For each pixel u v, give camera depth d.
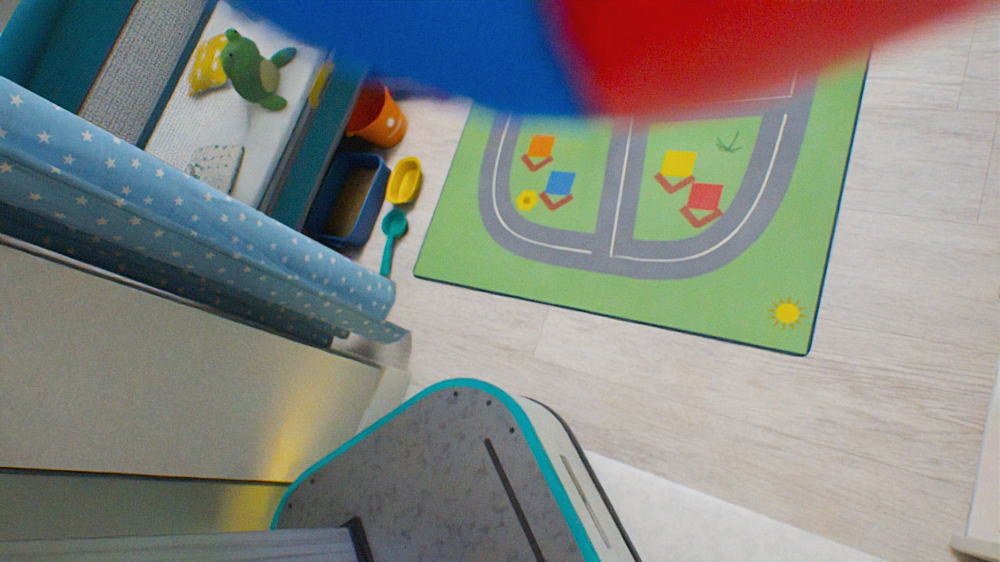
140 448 0.795
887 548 0.821
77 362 0.709
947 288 0.890
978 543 0.662
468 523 0.812
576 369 1.098
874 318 0.918
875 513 0.839
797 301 0.968
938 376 0.860
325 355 1.045
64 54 0.872
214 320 0.850
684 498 0.947
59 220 0.655
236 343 0.888
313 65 1.241
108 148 0.699
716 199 1.083
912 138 0.980
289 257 0.942
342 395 1.101
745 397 0.960
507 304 1.206
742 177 1.076
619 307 1.095
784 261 0.997
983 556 0.643
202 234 0.818
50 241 0.766
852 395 0.898
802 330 0.951
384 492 0.883
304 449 1.047
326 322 1.026
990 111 0.943
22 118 0.623
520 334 1.171
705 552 0.910
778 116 1.084
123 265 0.845
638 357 1.056
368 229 1.414
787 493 0.892
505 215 1.272
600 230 1.164
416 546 0.834
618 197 1.170
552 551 0.753
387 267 1.350
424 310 1.290
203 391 0.857
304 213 1.289
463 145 1.389
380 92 1.465
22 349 0.659
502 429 0.836
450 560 0.806
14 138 0.622
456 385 0.891
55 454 0.708
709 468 0.949
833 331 0.937
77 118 0.674
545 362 1.129
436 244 1.327
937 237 0.918
